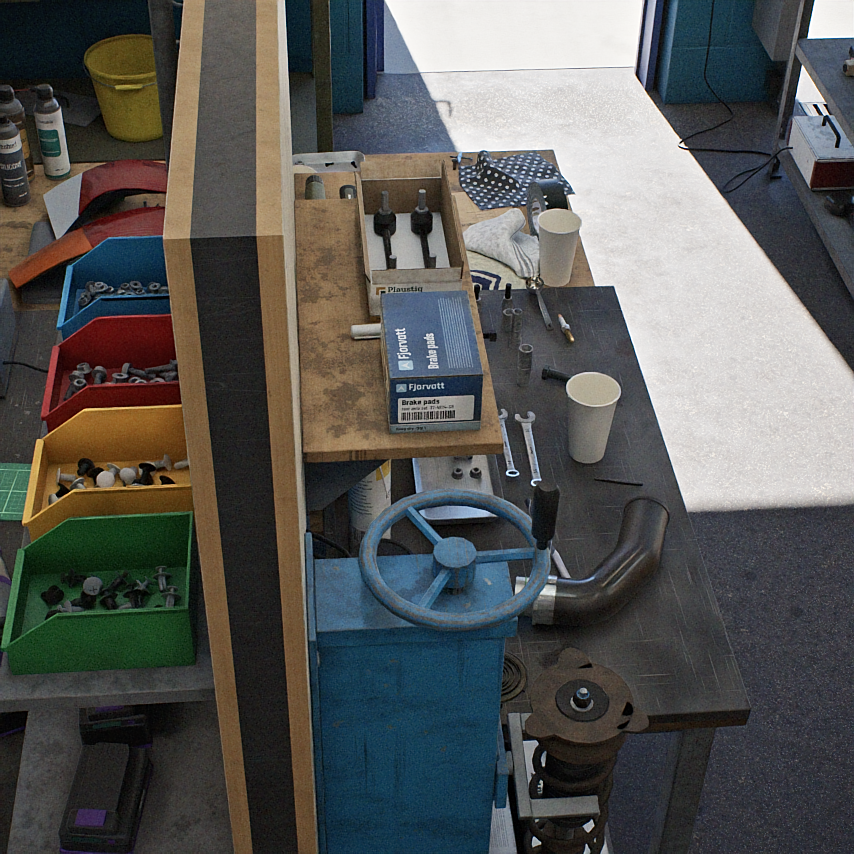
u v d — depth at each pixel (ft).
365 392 5.915
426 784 5.351
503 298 9.274
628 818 9.818
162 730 5.343
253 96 3.669
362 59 16.787
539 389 8.577
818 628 11.145
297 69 16.786
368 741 5.161
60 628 4.235
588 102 17.511
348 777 5.284
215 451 3.567
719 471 12.496
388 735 5.150
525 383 8.579
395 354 5.652
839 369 13.607
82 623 4.230
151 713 5.401
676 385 13.387
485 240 9.748
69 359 5.412
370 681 4.955
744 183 16.135
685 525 7.722
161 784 5.163
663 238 15.262
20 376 8.489
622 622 7.192
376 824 5.483
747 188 16.055
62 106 15.809
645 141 16.814
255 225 3.215
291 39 16.547
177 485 4.628
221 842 4.986
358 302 6.391
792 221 15.554
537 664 6.979
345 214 6.935
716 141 16.839
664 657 7.024
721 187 16.063
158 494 4.639
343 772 5.262
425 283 6.173
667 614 7.237
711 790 10.000
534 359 8.796
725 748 10.272
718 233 15.352
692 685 6.895
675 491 7.923
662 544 7.395
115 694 4.305
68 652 4.303
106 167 10.105
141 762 5.089
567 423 8.345
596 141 16.796
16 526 7.544
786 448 12.738
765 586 11.473
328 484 6.235
